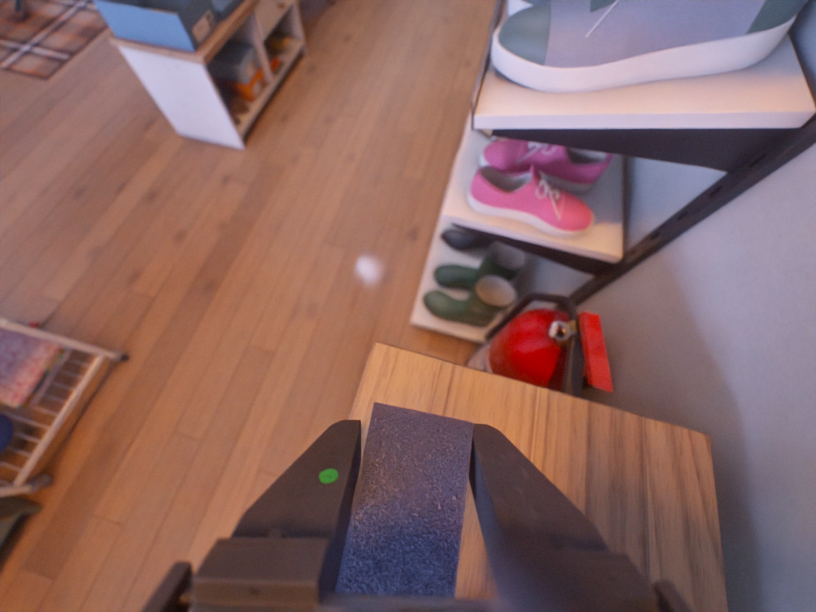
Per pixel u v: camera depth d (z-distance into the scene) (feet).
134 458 3.550
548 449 0.958
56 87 5.863
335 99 5.981
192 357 4.009
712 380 1.176
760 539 0.910
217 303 4.304
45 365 3.318
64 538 3.248
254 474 3.528
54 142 5.338
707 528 0.891
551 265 3.094
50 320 4.137
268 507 0.381
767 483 0.928
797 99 1.045
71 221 4.738
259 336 4.143
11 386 3.211
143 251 4.581
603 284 2.034
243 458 3.586
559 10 1.188
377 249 4.721
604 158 1.907
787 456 0.899
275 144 5.482
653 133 1.218
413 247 4.756
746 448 1.006
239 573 0.288
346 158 5.409
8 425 3.214
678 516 0.900
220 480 3.494
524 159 1.937
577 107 1.231
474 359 2.532
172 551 3.237
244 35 5.068
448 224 4.612
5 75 5.945
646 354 1.539
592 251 1.874
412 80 6.273
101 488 3.429
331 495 0.399
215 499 3.424
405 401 0.999
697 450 0.970
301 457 0.463
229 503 3.413
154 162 5.238
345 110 5.872
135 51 4.251
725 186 1.290
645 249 1.682
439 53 6.642
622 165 2.249
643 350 1.566
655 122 1.168
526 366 1.719
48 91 5.815
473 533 0.869
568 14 1.162
